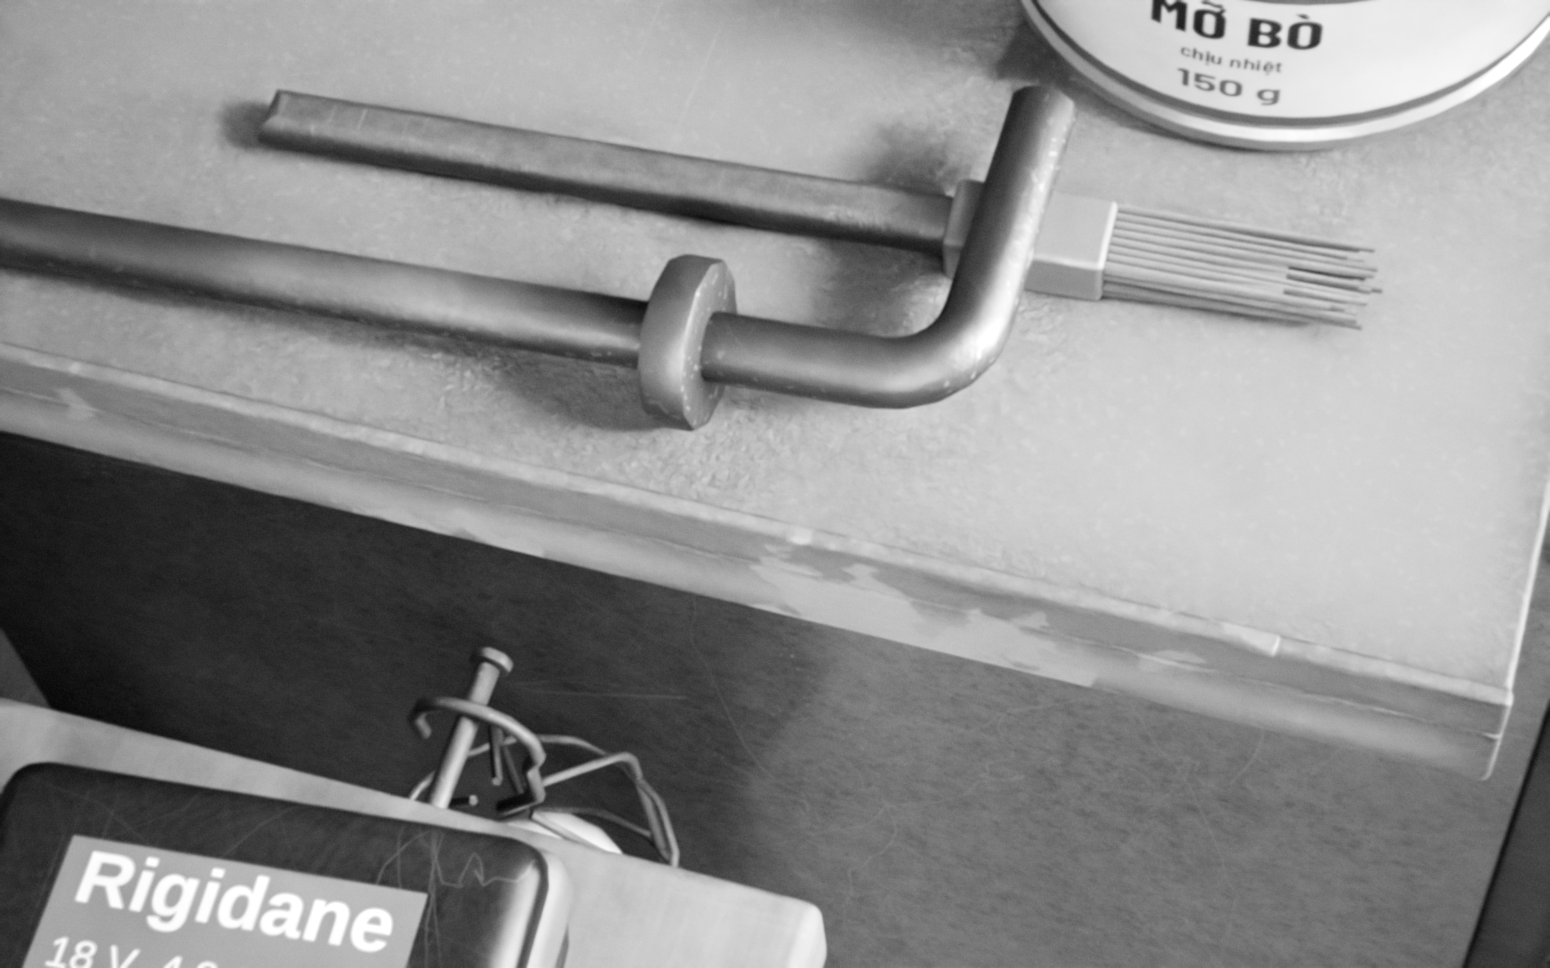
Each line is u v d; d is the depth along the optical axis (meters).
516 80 0.401
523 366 0.376
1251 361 0.369
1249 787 0.750
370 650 0.845
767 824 0.865
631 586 0.760
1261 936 0.826
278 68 0.405
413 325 0.370
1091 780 0.774
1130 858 0.808
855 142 0.392
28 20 0.412
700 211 0.382
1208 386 0.367
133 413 0.374
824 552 0.350
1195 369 0.369
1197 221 0.373
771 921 0.603
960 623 0.355
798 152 0.391
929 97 0.395
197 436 0.375
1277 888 0.796
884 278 0.379
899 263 0.381
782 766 0.827
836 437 0.367
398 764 0.913
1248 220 0.380
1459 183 0.381
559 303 0.363
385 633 0.832
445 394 0.375
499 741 0.806
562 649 0.805
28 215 0.382
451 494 0.367
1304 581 0.352
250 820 0.559
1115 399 0.367
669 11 0.406
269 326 0.382
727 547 0.357
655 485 0.365
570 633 0.795
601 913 0.607
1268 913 0.811
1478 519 0.355
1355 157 0.384
